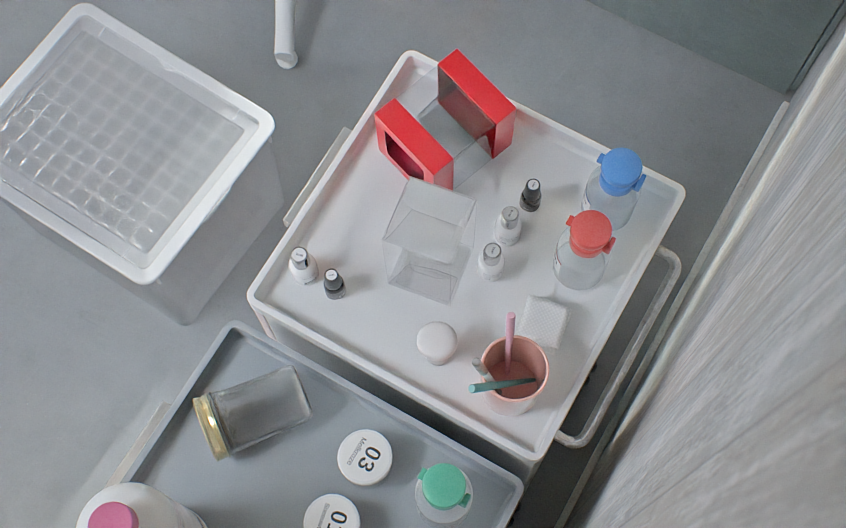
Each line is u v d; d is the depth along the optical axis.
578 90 2.342
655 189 1.419
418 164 1.337
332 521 1.254
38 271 2.227
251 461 1.320
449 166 1.334
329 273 1.327
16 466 2.114
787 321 0.601
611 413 2.139
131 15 2.396
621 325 2.190
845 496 0.311
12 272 2.226
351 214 1.412
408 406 1.426
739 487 0.476
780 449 0.433
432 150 1.327
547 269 1.389
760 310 0.755
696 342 1.185
